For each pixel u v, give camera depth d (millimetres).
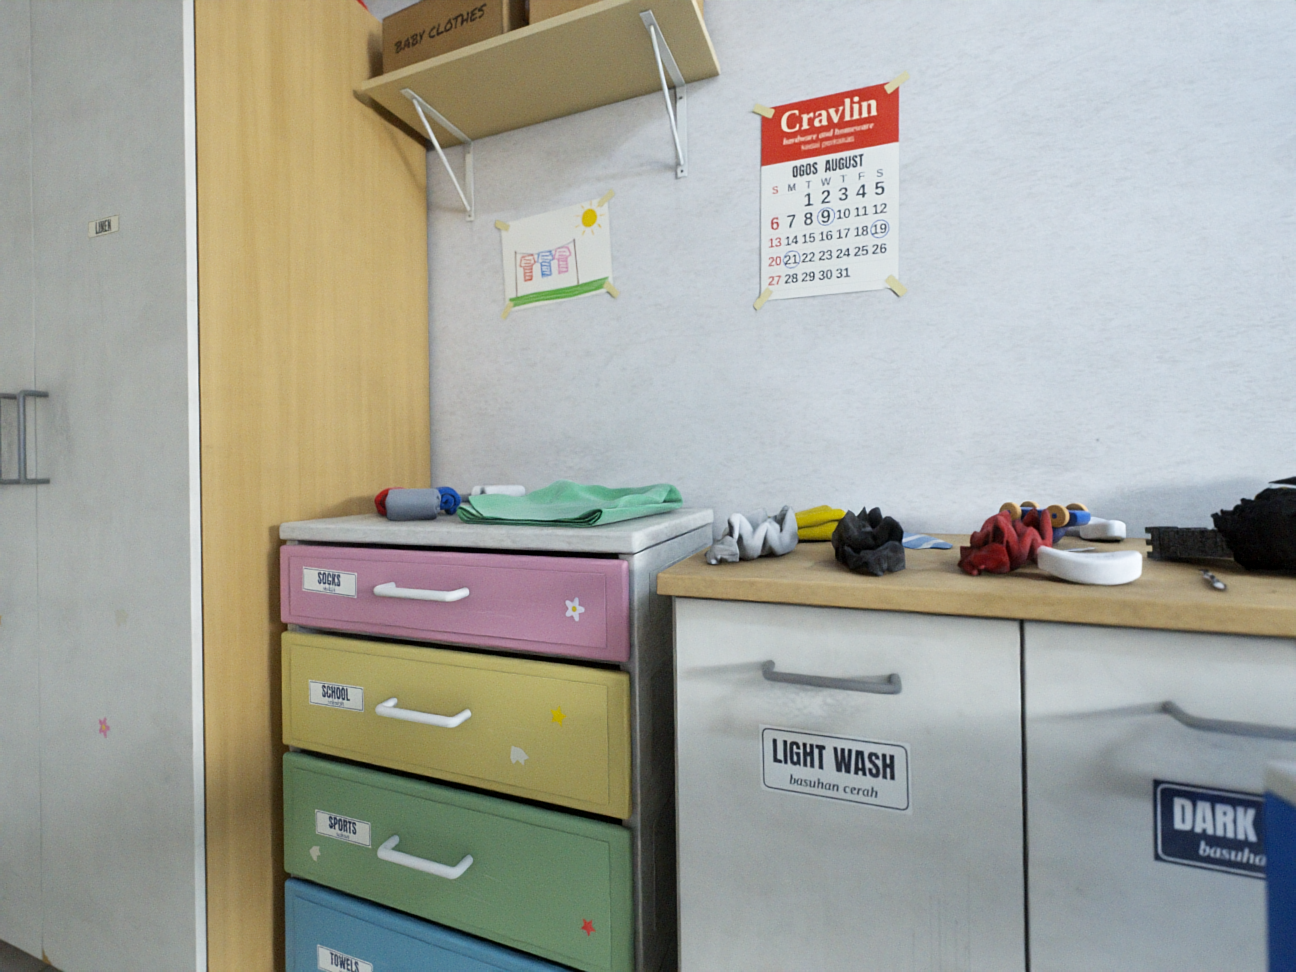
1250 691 521
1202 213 930
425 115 1332
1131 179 963
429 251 1489
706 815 703
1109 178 974
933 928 614
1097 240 980
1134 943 552
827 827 652
